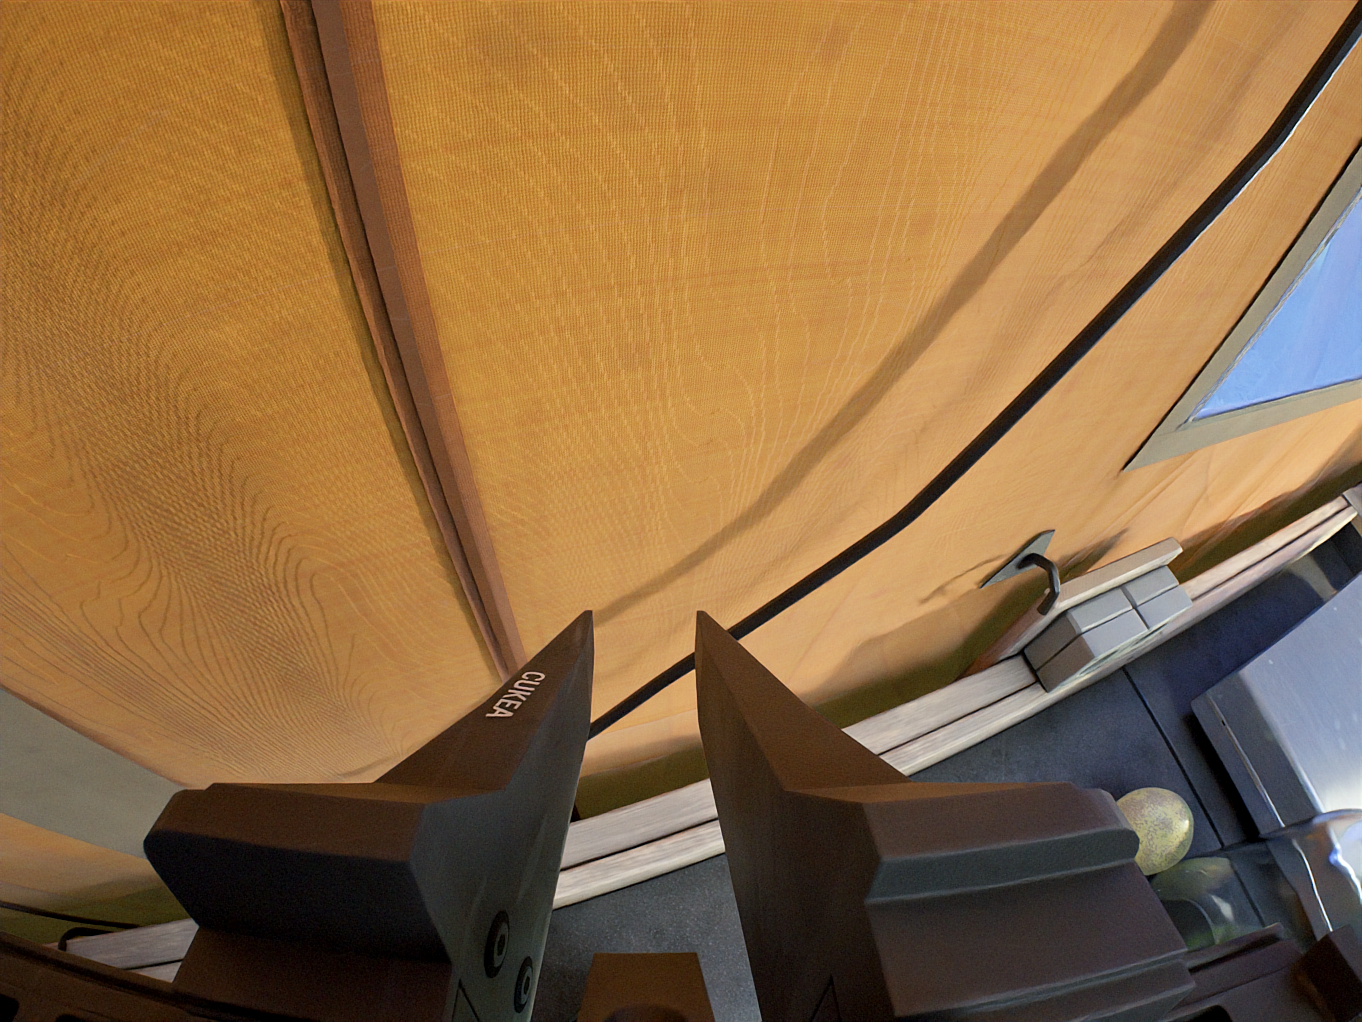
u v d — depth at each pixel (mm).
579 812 612
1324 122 155
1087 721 550
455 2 84
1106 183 164
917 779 515
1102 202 171
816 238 153
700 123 118
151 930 340
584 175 121
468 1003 57
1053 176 157
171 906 464
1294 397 388
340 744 304
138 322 107
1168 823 427
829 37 108
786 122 123
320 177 102
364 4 78
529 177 118
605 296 150
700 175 129
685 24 99
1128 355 254
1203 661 594
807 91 118
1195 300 232
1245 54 127
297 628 216
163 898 440
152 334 111
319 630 222
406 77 92
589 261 140
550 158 116
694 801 433
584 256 138
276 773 303
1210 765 527
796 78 114
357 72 87
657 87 109
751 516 257
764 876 81
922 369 215
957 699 486
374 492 177
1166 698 567
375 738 313
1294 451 545
